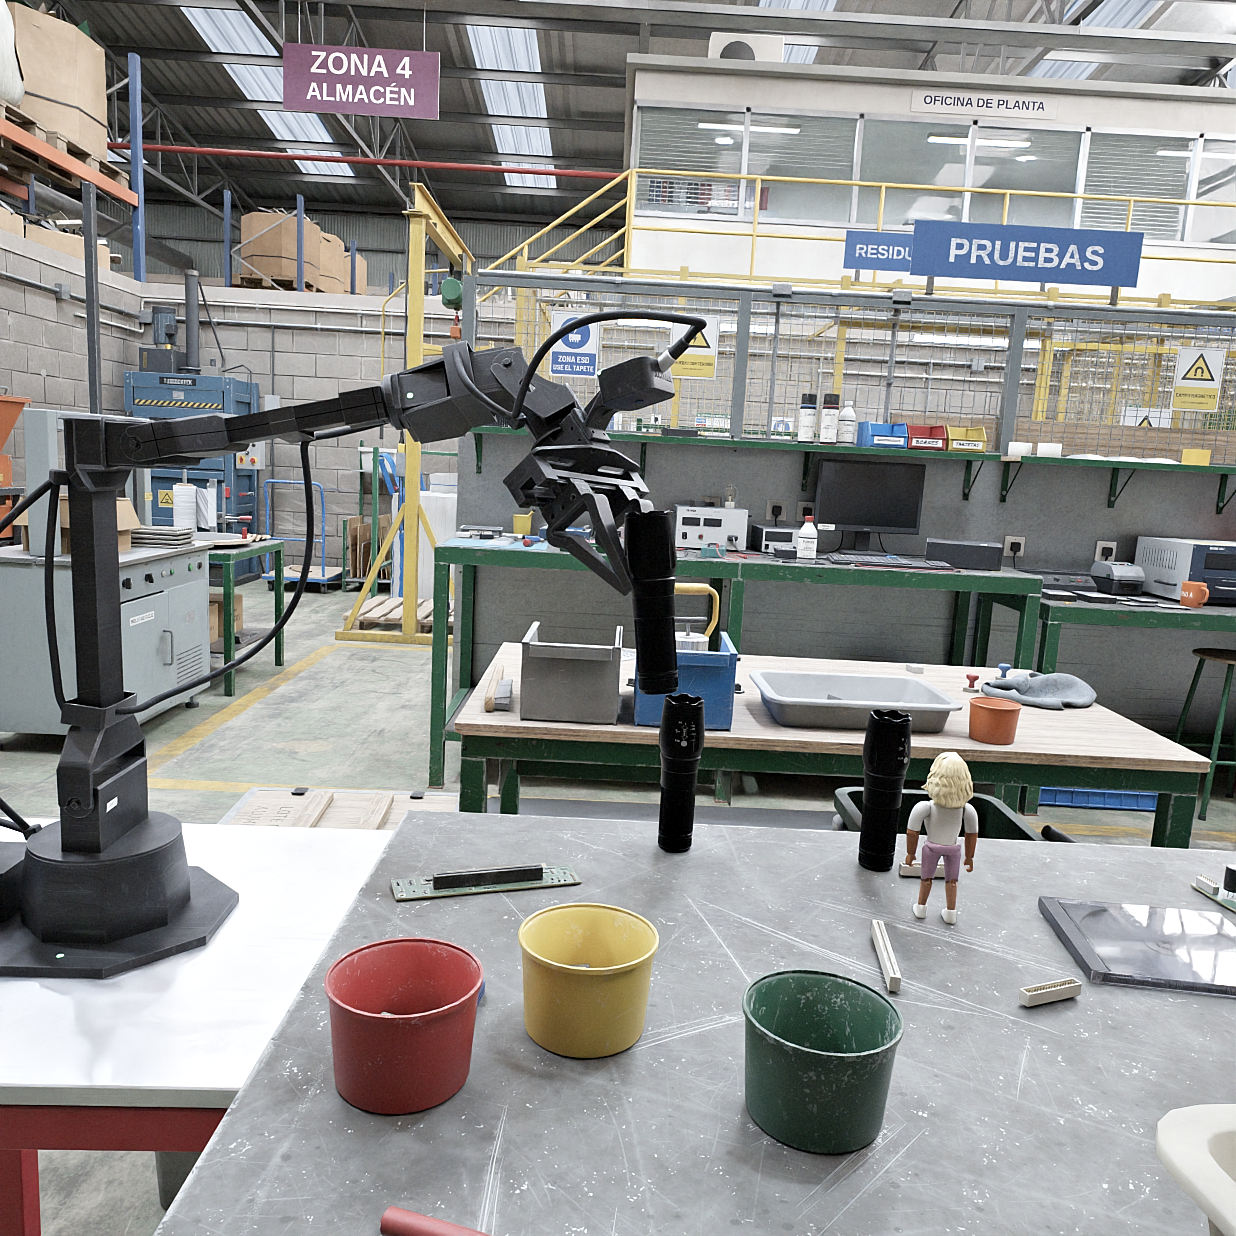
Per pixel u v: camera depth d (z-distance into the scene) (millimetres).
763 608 4292
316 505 8928
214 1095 673
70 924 831
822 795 3808
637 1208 464
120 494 8446
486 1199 465
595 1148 503
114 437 785
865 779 873
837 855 906
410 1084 516
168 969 818
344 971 558
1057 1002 670
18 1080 669
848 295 4101
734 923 760
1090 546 4255
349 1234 440
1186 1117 418
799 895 816
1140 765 1523
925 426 4149
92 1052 704
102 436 782
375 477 7235
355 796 2201
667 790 885
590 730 1509
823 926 763
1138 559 4162
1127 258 4092
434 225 6347
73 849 840
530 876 808
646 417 8815
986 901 825
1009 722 1541
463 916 747
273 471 8837
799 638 4314
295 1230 440
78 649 837
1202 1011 669
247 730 4249
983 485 4211
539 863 852
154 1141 678
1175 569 3887
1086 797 3825
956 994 673
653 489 4206
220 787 3532
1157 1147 404
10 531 5925
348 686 5128
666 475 4197
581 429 776
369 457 8564
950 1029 630
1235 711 4377
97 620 833
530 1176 481
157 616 4000
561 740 1521
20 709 3732
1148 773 1535
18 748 3844
